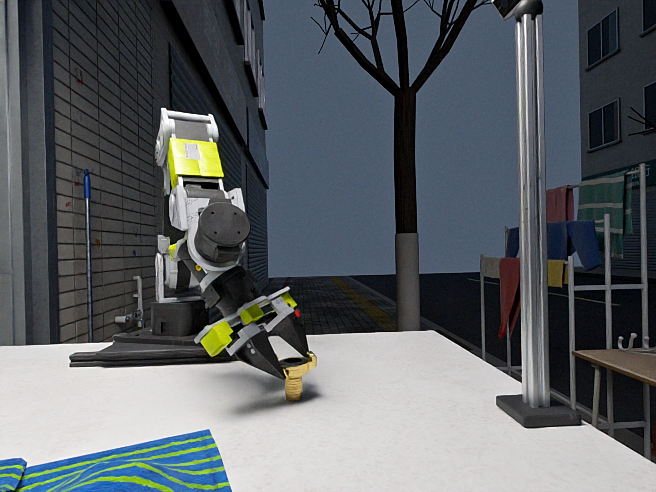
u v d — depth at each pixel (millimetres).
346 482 318
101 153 2005
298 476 327
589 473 323
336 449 370
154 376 600
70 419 450
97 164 1963
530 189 425
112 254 2100
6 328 1553
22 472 325
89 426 431
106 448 381
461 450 364
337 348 745
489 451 361
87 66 1889
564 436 386
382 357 678
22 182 1542
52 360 703
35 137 1585
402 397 495
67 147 1712
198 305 737
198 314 738
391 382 551
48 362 690
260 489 311
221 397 508
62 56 1689
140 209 2483
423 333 859
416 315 4321
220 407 476
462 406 464
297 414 451
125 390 541
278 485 316
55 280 1594
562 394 2737
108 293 2047
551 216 2434
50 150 1580
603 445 367
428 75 4334
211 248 453
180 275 709
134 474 276
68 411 473
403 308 4316
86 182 1773
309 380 567
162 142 611
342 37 4543
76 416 458
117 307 2144
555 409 420
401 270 4327
